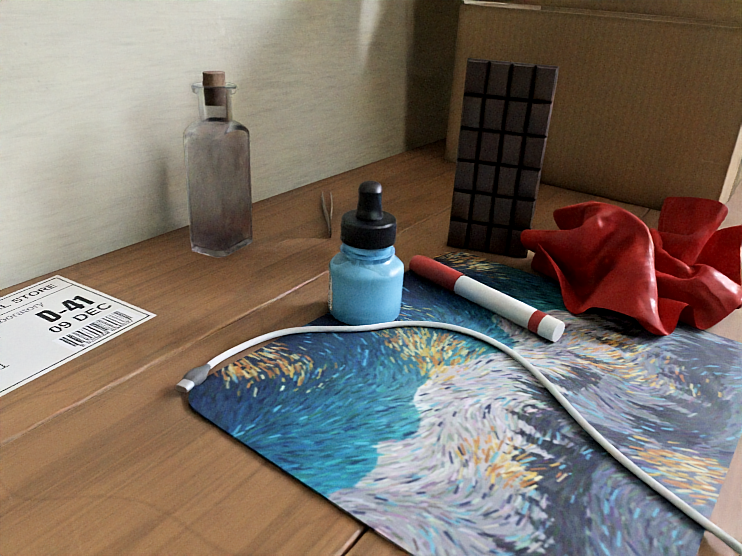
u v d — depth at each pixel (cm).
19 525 25.4
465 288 44.8
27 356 36.4
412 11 79.9
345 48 70.6
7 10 40.1
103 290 44.5
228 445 30.6
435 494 28.1
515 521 26.9
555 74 46.7
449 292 46.7
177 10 50.8
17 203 44.3
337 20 68.1
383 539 25.9
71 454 29.4
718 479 29.9
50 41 43.0
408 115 86.4
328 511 27.2
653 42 62.9
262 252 52.1
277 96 63.6
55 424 31.2
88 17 44.8
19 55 41.5
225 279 47.1
